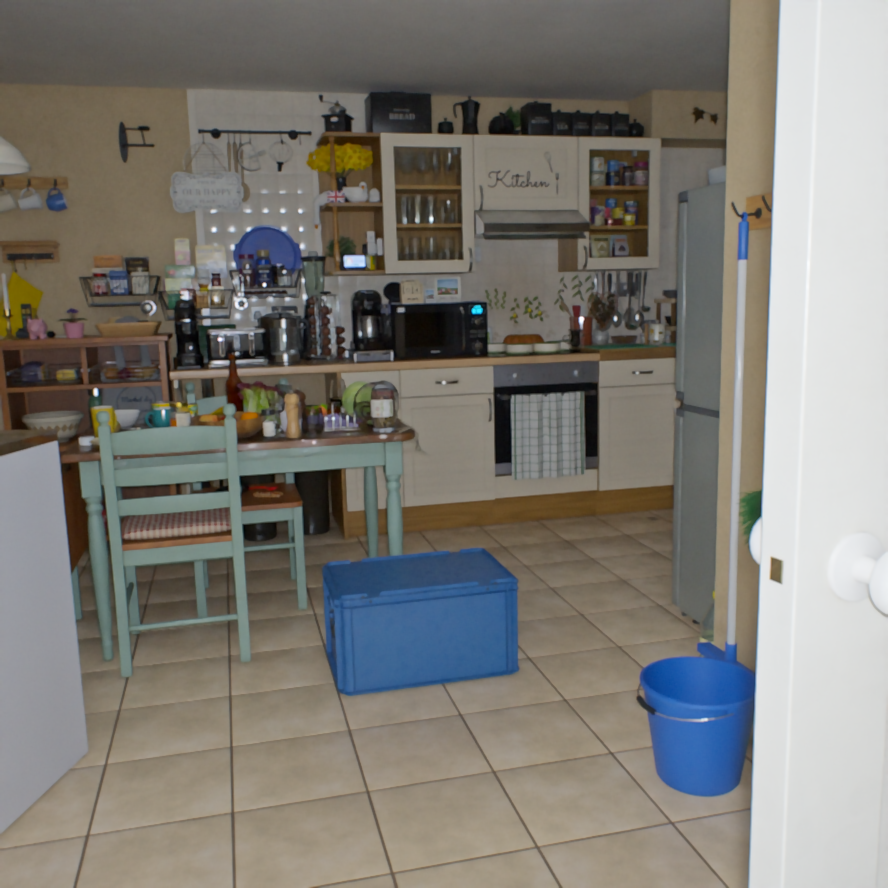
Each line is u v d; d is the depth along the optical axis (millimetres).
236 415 3300
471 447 4641
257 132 4653
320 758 2387
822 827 714
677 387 3232
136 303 4482
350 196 4616
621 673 2871
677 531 3302
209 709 2693
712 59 4295
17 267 4545
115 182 4593
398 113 4625
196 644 3211
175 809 2164
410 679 2798
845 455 665
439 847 1987
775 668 692
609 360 4768
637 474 4898
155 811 2158
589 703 2666
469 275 5114
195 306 4359
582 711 2616
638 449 4876
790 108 628
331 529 4777
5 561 2090
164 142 4620
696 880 1853
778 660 688
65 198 4522
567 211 4857
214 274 4609
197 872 1922
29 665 2182
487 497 4700
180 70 4239
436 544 4432
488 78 4552
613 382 4772
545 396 4653
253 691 2810
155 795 2228
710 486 3053
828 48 605
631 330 5411
